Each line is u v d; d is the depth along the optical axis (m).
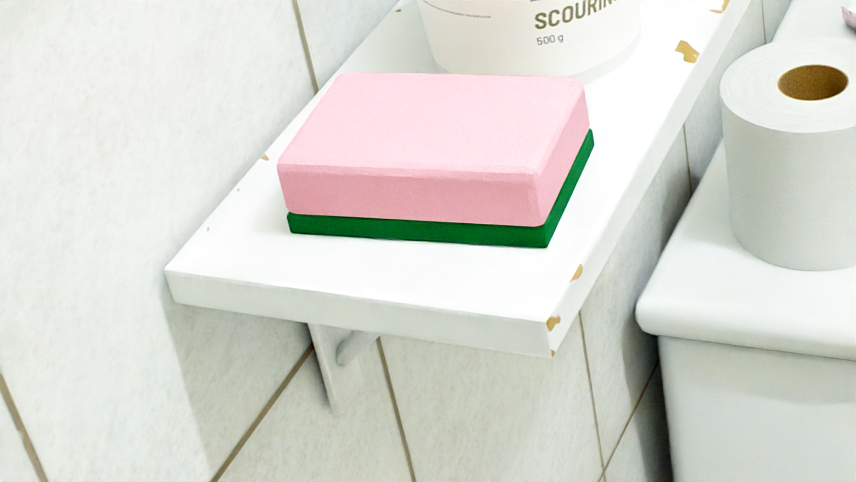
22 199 0.483
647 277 1.033
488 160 0.511
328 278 0.525
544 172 0.509
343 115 0.549
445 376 0.772
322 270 0.530
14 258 0.482
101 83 0.511
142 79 0.531
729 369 0.975
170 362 0.564
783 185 0.935
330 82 0.631
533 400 0.878
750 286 0.962
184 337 0.570
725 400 0.992
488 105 0.539
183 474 0.579
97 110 0.511
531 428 0.880
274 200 0.569
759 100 0.942
